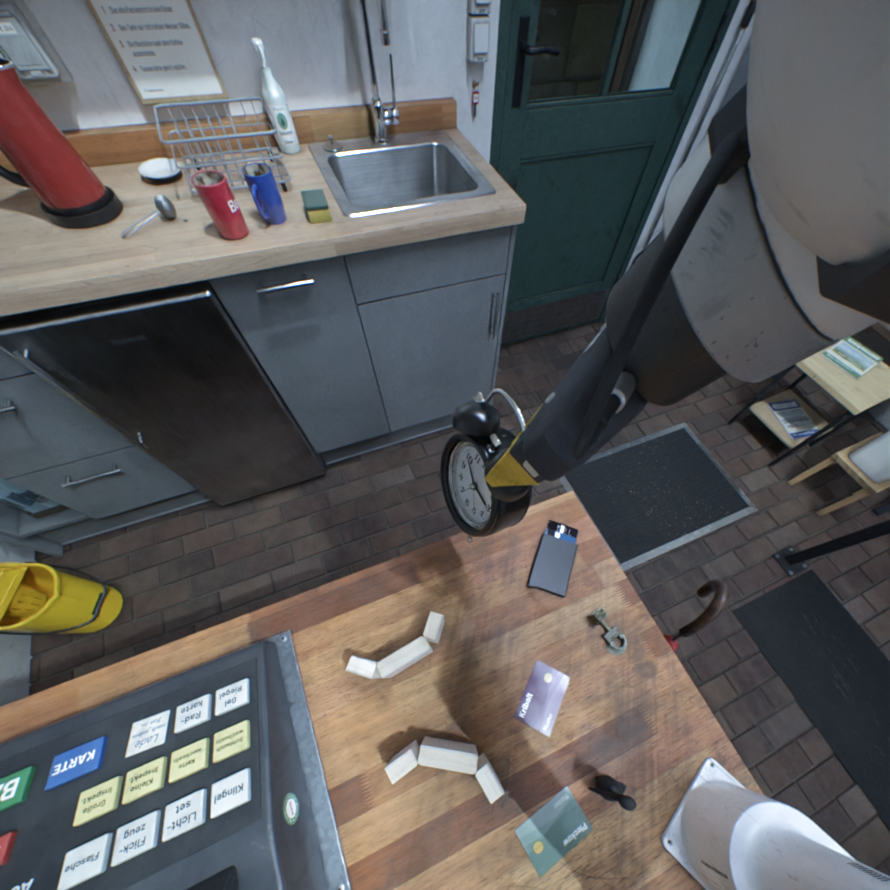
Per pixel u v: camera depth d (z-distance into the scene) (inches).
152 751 12.75
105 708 13.89
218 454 48.93
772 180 2.15
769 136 2.01
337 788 14.41
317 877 12.50
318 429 54.14
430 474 65.79
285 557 57.36
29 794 12.13
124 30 30.07
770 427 68.50
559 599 18.23
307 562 57.26
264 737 12.87
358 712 15.58
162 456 45.57
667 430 73.27
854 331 3.48
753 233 3.01
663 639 17.70
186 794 11.85
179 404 40.54
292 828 12.19
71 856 10.86
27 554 54.11
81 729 13.38
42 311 30.58
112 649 50.32
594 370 4.90
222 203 29.25
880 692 53.99
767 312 3.32
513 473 7.53
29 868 10.88
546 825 14.29
